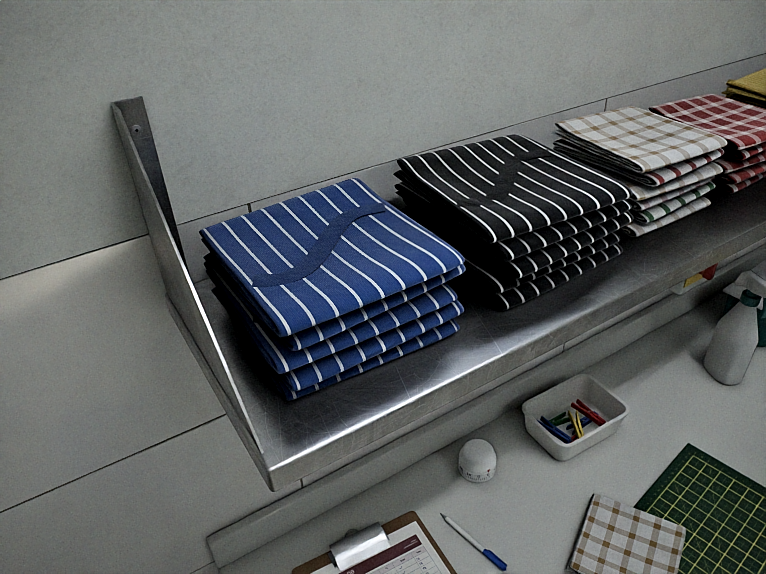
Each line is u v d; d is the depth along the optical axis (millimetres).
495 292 621
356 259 563
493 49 778
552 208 621
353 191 664
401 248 573
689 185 764
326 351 522
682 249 721
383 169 778
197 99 609
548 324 618
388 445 1069
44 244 597
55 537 782
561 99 890
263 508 974
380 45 690
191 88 601
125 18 539
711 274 1224
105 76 554
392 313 556
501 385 1177
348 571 950
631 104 984
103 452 758
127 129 542
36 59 517
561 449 1079
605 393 1172
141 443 783
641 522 984
